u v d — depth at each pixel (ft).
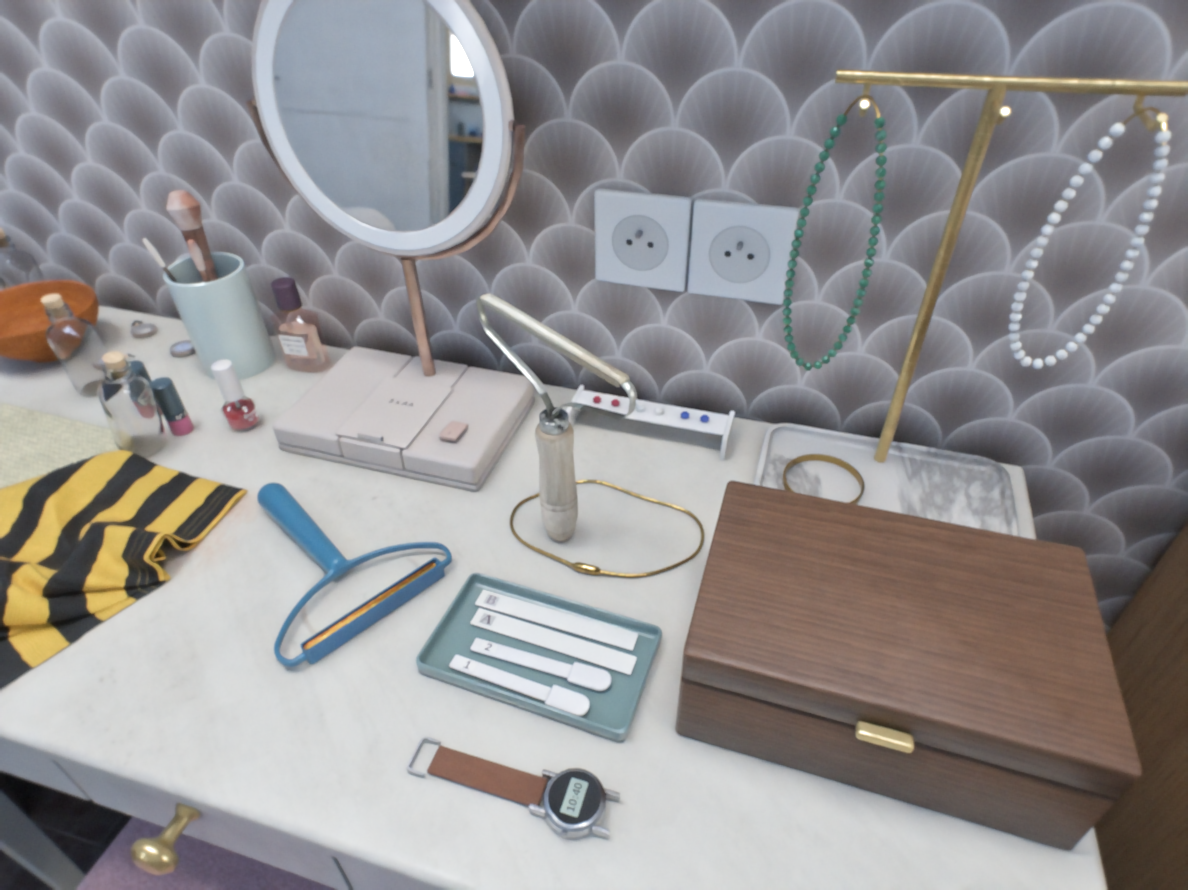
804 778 1.464
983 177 1.779
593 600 1.802
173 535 1.879
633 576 1.847
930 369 2.117
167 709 1.606
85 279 2.987
